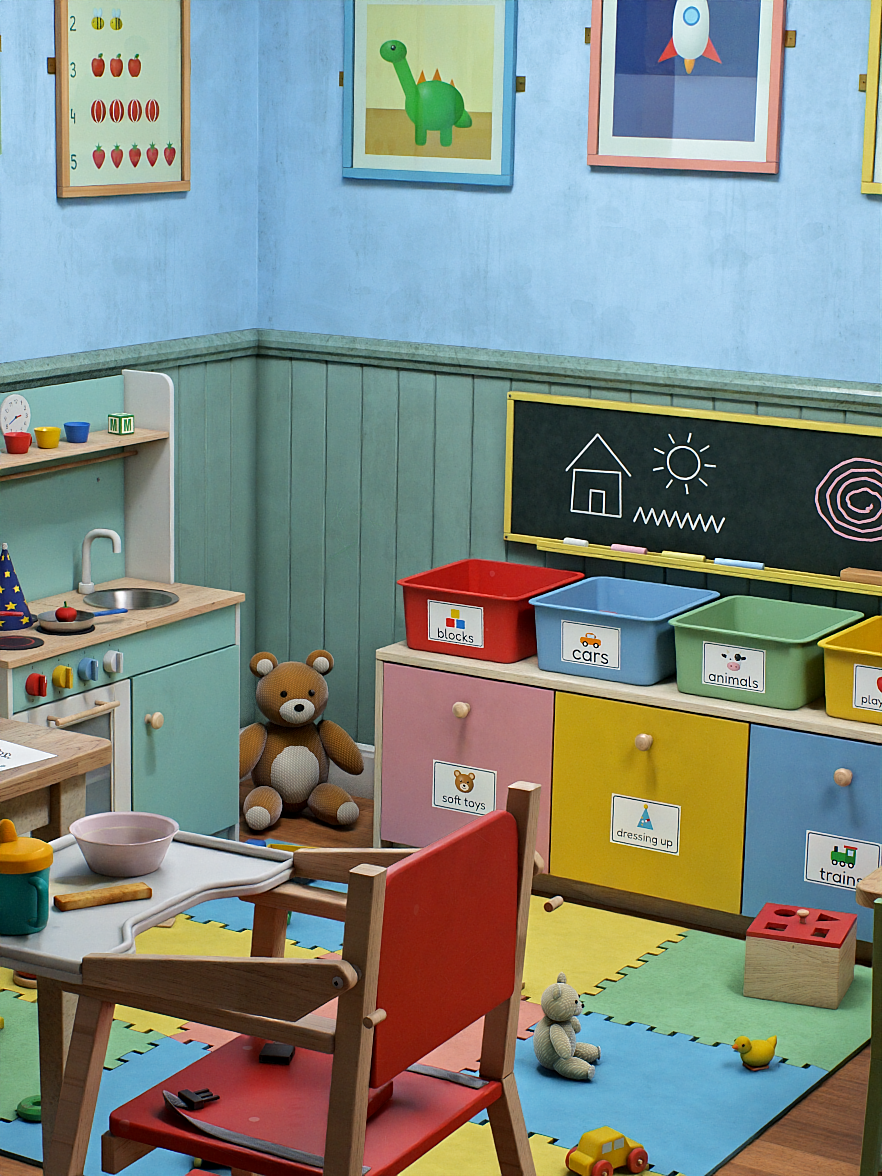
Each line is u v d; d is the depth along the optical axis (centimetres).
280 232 558.4
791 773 469.8
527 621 506.7
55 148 500.2
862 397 490.6
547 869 501.9
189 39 529.1
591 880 496.9
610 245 515.9
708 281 505.7
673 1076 415.4
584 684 490.1
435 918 250.6
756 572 502.4
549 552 535.8
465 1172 378.1
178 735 505.8
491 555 543.5
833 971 444.7
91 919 267.0
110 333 522.2
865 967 467.2
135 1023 433.3
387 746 517.5
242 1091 267.8
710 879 482.7
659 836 487.0
